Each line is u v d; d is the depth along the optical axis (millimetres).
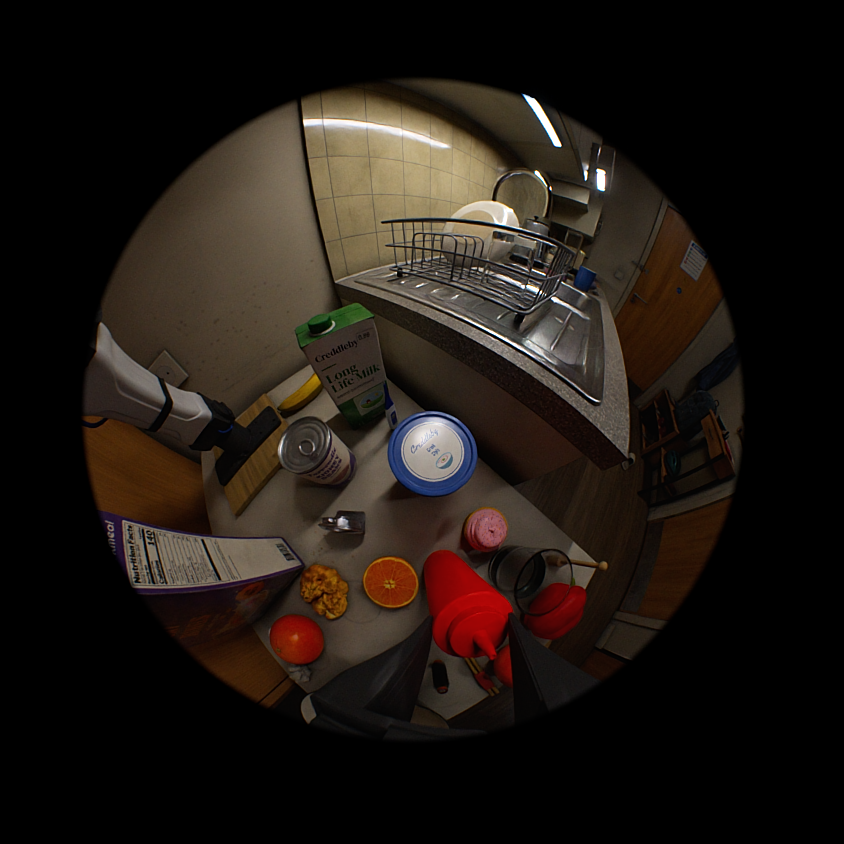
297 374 408
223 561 77
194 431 134
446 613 65
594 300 376
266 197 115
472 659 93
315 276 307
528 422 188
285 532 209
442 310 219
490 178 292
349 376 218
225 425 194
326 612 133
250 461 259
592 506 746
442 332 212
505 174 207
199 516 192
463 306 242
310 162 100
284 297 290
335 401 234
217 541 90
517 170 176
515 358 166
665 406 781
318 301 354
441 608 69
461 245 272
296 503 238
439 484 156
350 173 159
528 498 851
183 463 221
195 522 171
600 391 135
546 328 216
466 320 203
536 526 208
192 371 206
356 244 304
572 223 592
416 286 296
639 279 558
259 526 208
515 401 188
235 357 280
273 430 294
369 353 211
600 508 723
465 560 193
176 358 162
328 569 178
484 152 189
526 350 168
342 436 307
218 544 88
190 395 132
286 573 140
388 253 372
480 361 195
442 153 177
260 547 142
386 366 415
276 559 147
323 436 192
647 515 553
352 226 265
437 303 232
